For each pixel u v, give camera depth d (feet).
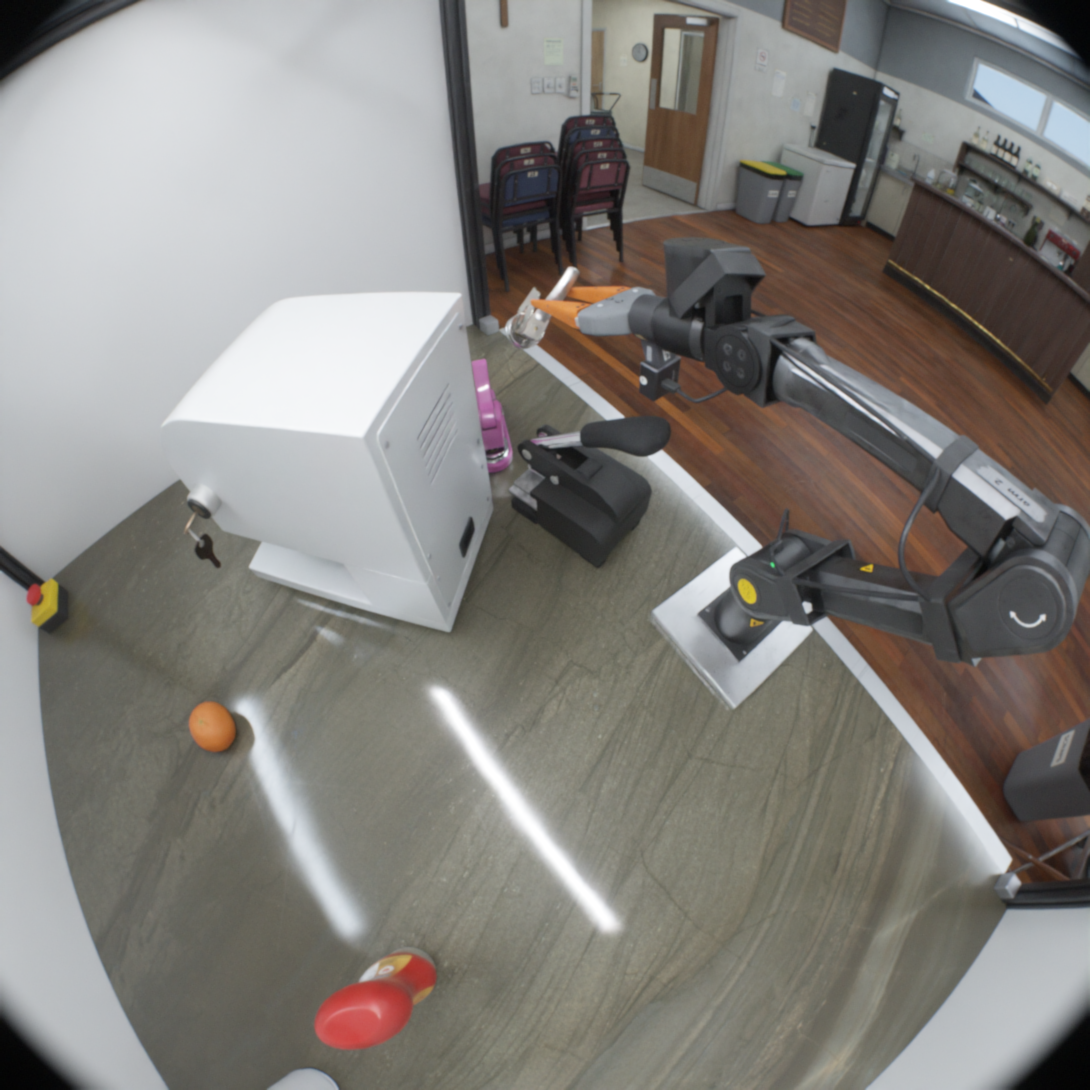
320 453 1.000
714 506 2.175
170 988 0.905
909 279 10.106
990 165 8.043
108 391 1.681
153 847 1.264
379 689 1.728
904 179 10.665
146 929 1.040
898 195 11.385
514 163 6.562
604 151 7.037
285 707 1.670
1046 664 4.231
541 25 5.590
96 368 1.552
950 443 0.709
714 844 1.388
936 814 1.306
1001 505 0.592
